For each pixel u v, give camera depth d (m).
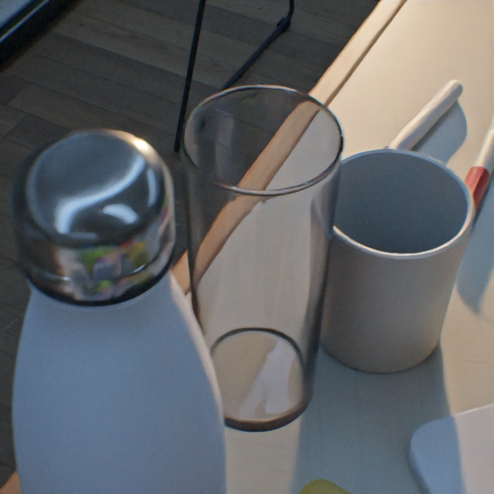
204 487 0.340
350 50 0.750
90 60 2.264
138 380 0.297
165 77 2.229
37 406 0.308
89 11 2.387
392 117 0.701
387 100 0.713
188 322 0.312
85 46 2.297
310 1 2.431
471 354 0.568
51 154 0.272
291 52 2.297
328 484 0.471
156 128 2.118
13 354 1.726
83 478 0.315
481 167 0.649
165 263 0.282
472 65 0.742
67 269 0.267
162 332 0.297
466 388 0.553
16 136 2.092
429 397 0.548
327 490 0.469
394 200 0.561
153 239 0.270
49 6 2.329
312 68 2.260
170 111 2.153
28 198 0.264
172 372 0.304
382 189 0.557
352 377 0.556
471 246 0.622
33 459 0.322
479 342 0.574
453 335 0.577
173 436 0.314
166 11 2.393
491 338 0.576
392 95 0.717
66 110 2.149
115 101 2.172
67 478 0.317
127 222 0.262
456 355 0.567
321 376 0.556
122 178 0.266
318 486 0.470
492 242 0.625
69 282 0.270
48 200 0.262
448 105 0.698
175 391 0.308
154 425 0.307
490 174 0.655
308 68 2.260
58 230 0.260
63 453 0.311
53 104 2.162
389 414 0.541
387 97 0.716
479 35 0.766
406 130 0.673
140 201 0.264
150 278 0.278
